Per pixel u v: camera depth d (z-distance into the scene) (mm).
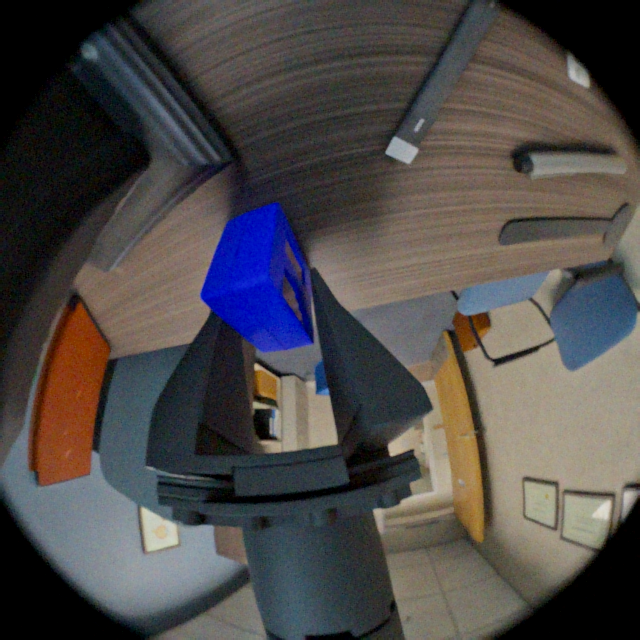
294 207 93
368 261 126
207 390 60
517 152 56
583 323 377
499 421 1135
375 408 56
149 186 54
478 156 65
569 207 70
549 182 62
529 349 626
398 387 60
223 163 61
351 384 63
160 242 98
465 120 52
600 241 82
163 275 120
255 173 77
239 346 102
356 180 83
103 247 70
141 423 338
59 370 90
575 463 340
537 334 748
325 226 104
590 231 76
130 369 433
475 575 572
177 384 59
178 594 387
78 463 94
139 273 114
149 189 55
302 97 51
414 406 55
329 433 2474
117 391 404
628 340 185
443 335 1855
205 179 66
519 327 907
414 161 73
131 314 152
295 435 2131
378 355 68
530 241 101
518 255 117
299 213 96
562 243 99
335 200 91
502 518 777
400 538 1529
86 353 139
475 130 54
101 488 487
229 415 75
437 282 145
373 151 71
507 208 86
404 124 56
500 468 1015
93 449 529
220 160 58
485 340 1344
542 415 674
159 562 488
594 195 51
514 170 65
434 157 70
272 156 71
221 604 539
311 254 120
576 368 411
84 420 126
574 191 58
